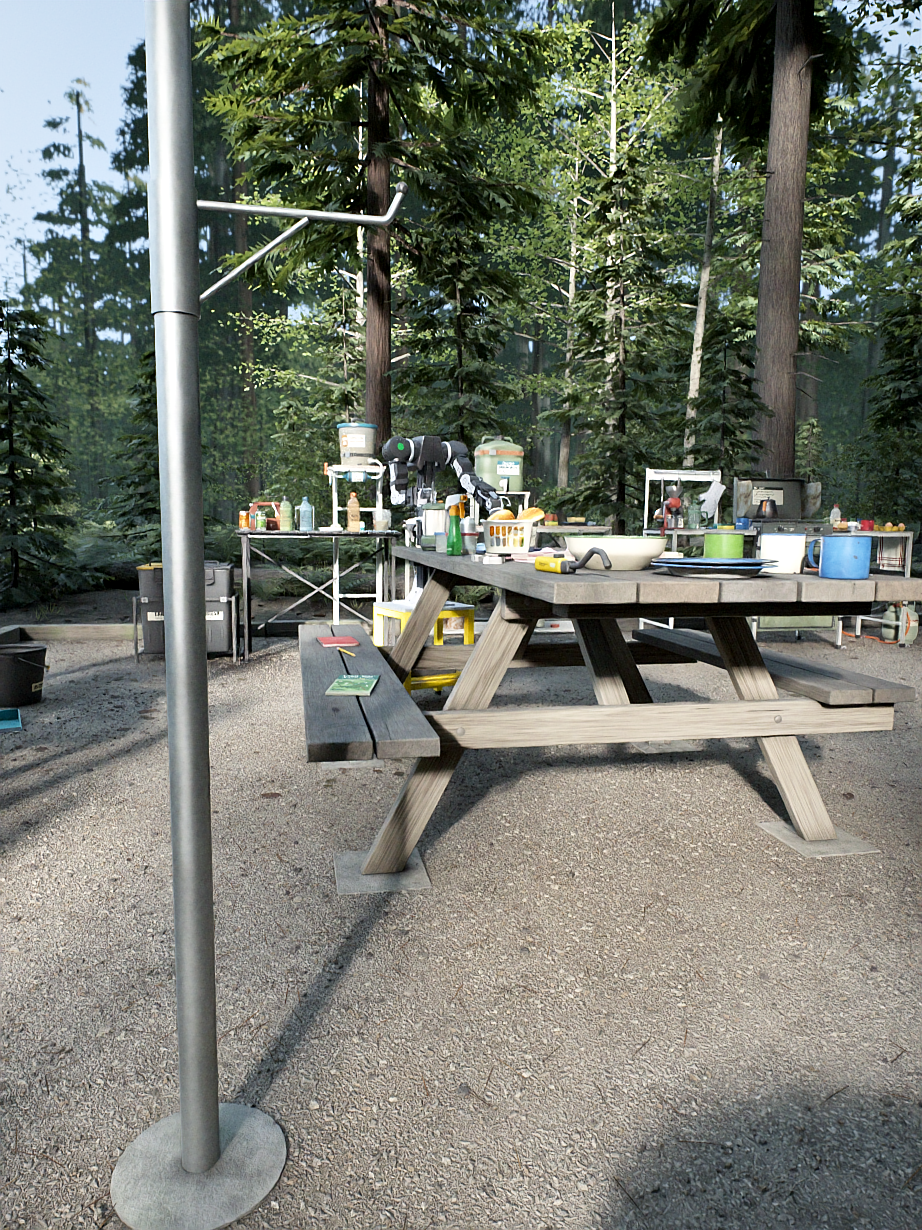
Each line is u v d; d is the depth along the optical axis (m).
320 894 1.833
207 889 0.999
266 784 2.604
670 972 1.528
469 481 3.551
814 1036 1.339
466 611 3.697
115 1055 1.271
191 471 0.932
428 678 3.648
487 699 1.939
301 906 1.774
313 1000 1.421
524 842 2.145
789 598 1.417
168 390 0.913
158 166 0.885
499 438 5.419
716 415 8.785
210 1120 1.032
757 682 2.081
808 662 2.442
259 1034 1.328
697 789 2.604
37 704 3.705
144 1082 1.210
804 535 1.638
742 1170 1.057
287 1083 1.212
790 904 1.811
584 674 4.626
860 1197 1.017
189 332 0.915
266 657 5.088
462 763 2.853
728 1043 1.318
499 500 3.430
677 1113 1.159
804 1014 1.400
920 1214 0.992
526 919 1.724
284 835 2.179
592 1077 1.233
